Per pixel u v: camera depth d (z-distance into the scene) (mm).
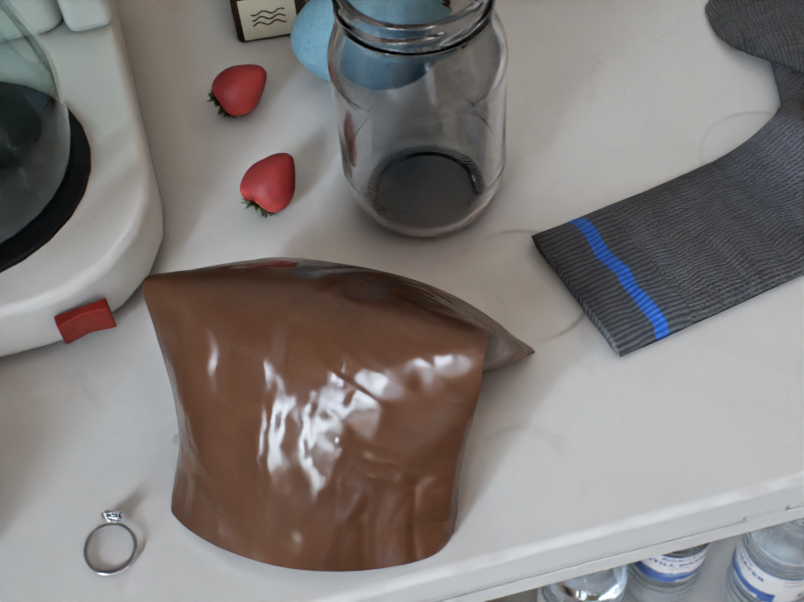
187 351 428
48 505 465
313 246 535
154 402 490
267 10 603
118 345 508
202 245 539
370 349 407
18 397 495
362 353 407
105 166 521
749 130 564
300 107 588
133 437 481
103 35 572
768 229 517
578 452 467
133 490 467
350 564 436
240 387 420
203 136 579
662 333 493
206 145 576
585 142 565
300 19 565
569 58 599
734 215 523
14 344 495
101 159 524
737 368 487
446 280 520
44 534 458
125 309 519
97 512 462
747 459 462
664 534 463
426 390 404
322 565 435
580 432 473
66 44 570
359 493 422
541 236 520
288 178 534
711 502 453
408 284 446
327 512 425
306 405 412
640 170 553
